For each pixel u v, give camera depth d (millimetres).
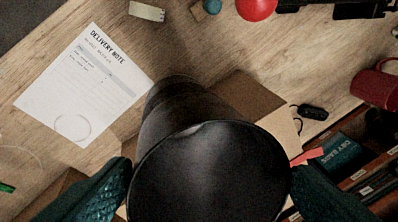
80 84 368
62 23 320
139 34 356
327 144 1631
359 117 1630
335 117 577
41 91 356
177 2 348
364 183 1318
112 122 417
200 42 388
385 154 1316
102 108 398
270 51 433
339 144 1570
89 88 375
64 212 76
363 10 400
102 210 97
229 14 378
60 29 323
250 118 296
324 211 92
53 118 383
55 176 441
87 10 321
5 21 912
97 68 363
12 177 417
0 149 385
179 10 354
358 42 479
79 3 314
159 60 385
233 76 417
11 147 388
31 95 355
